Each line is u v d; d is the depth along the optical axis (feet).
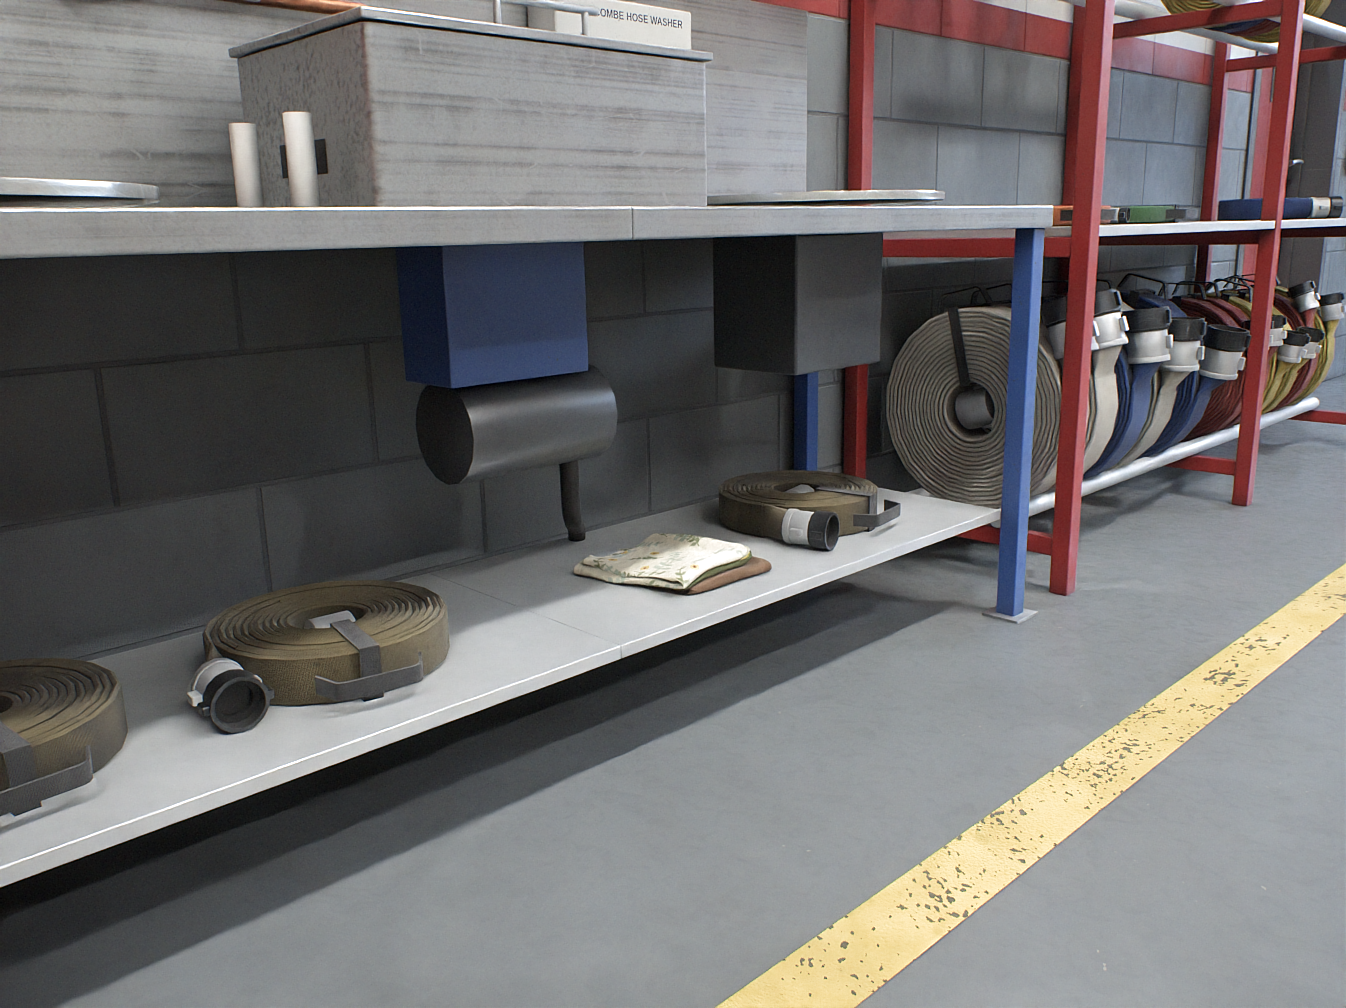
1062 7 10.134
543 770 5.331
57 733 3.693
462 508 6.404
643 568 5.785
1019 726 5.681
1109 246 11.517
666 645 6.902
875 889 4.314
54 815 3.582
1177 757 5.316
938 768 5.262
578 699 6.133
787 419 8.320
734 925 4.111
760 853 4.581
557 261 5.140
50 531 4.900
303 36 4.258
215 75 5.047
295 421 5.614
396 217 3.677
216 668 4.239
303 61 4.292
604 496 7.157
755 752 5.465
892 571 8.275
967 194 9.530
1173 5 10.154
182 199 5.031
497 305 4.947
